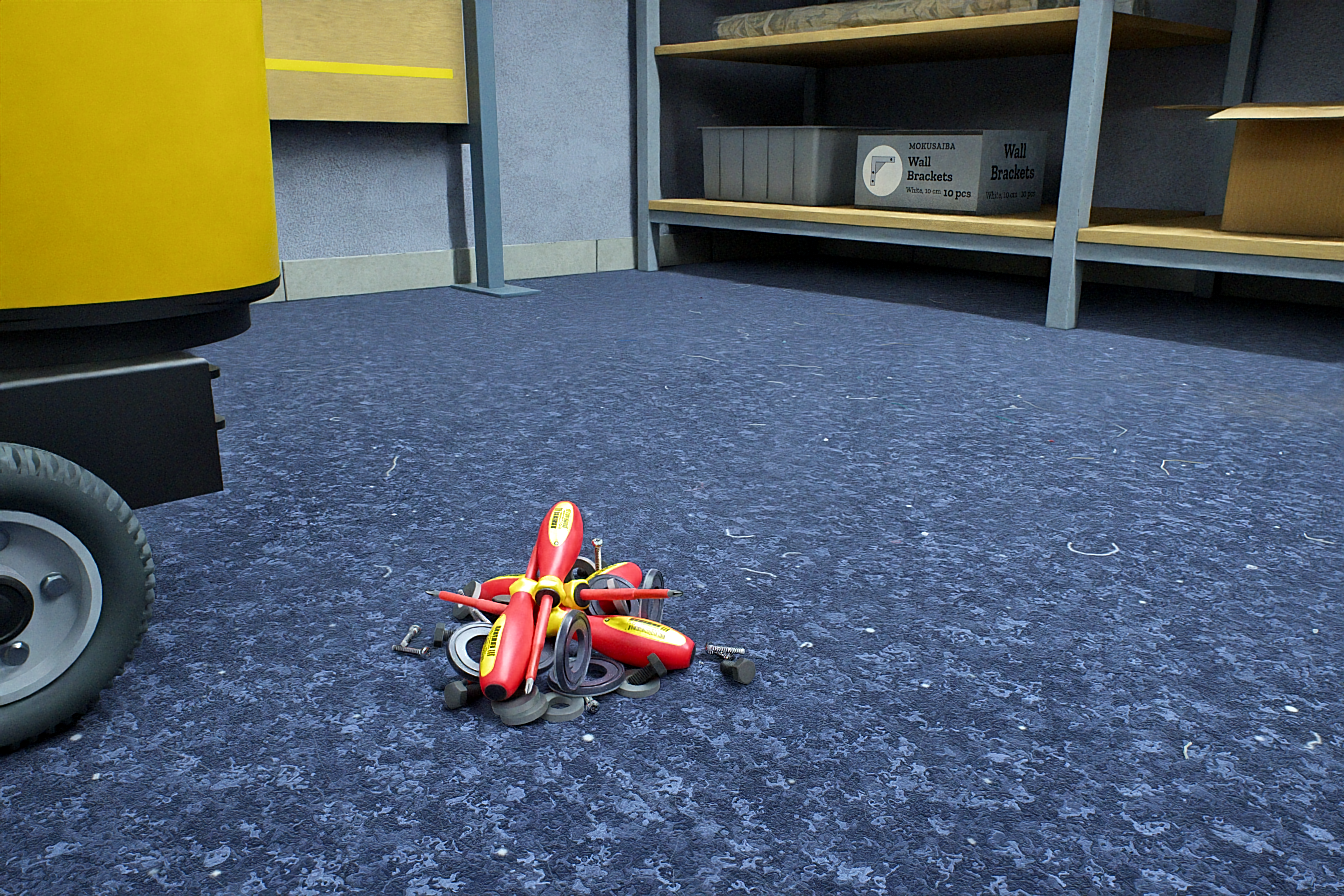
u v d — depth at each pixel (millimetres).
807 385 1398
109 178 586
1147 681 633
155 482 628
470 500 943
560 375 1449
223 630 692
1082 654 666
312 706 599
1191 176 2259
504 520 894
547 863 470
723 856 476
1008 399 1328
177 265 624
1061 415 1251
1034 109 2490
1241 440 1150
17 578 532
